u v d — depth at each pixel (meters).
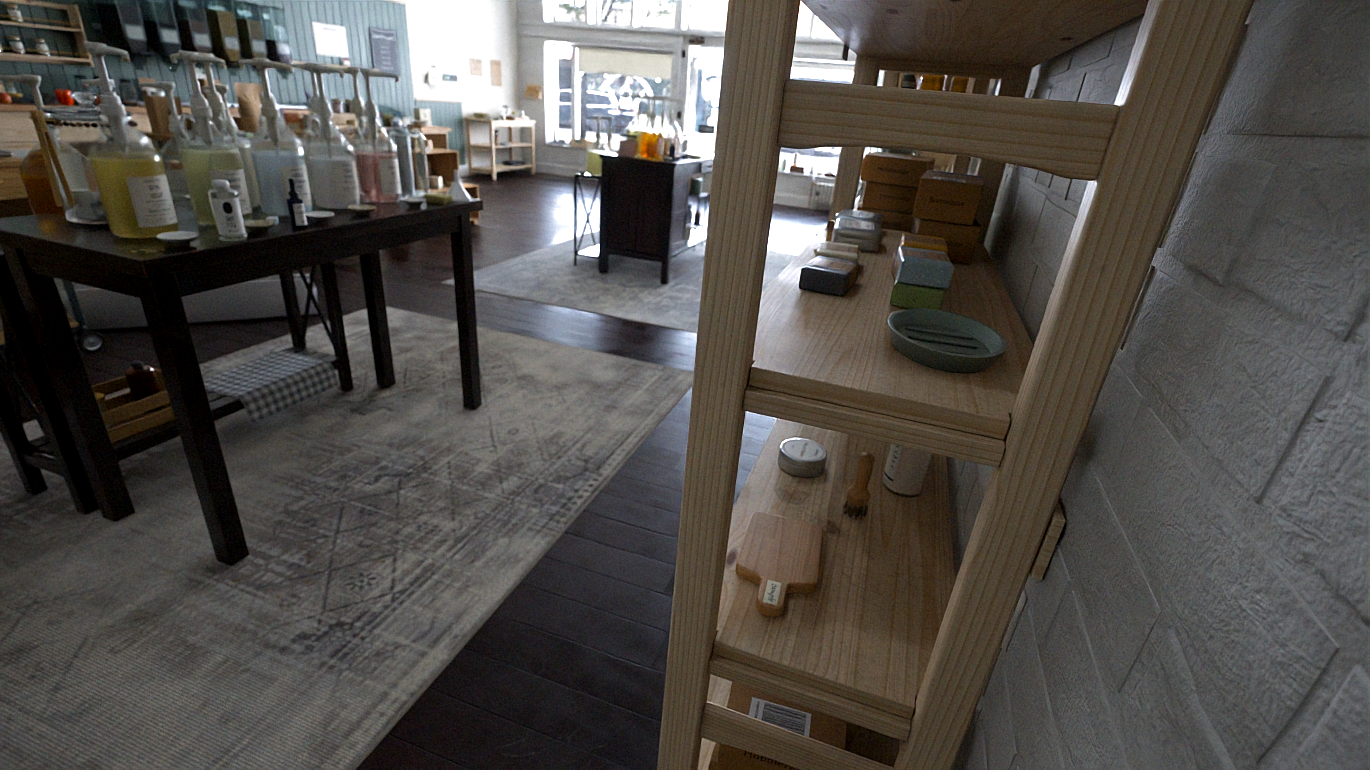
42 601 1.592
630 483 2.303
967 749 0.620
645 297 4.425
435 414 2.642
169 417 2.090
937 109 0.413
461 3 8.446
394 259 4.795
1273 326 0.285
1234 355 0.307
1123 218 0.394
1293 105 0.305
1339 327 0.241
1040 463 0.468
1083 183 0.644
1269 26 0.344
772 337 0.608
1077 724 0.388
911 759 0.616
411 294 4.068
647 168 4.479
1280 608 0.240
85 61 4.779
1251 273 0.307
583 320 3.888
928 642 0.691
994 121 0.405
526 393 2.893
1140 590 0.349
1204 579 0.291
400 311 3.746
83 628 1.528
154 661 1.462
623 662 1.576
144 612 1.587
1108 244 0.402
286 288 2.636
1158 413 0.376
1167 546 0.329
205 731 1.321
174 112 1.973
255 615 1.608
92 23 4.799
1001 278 1.005
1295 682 0.225
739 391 0.530
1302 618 0.228
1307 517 0.236
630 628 1.678
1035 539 0.491
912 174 1.239
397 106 7.740
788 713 0.778
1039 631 0.488
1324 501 0.230
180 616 1.585
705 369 0.531
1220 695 0.264
